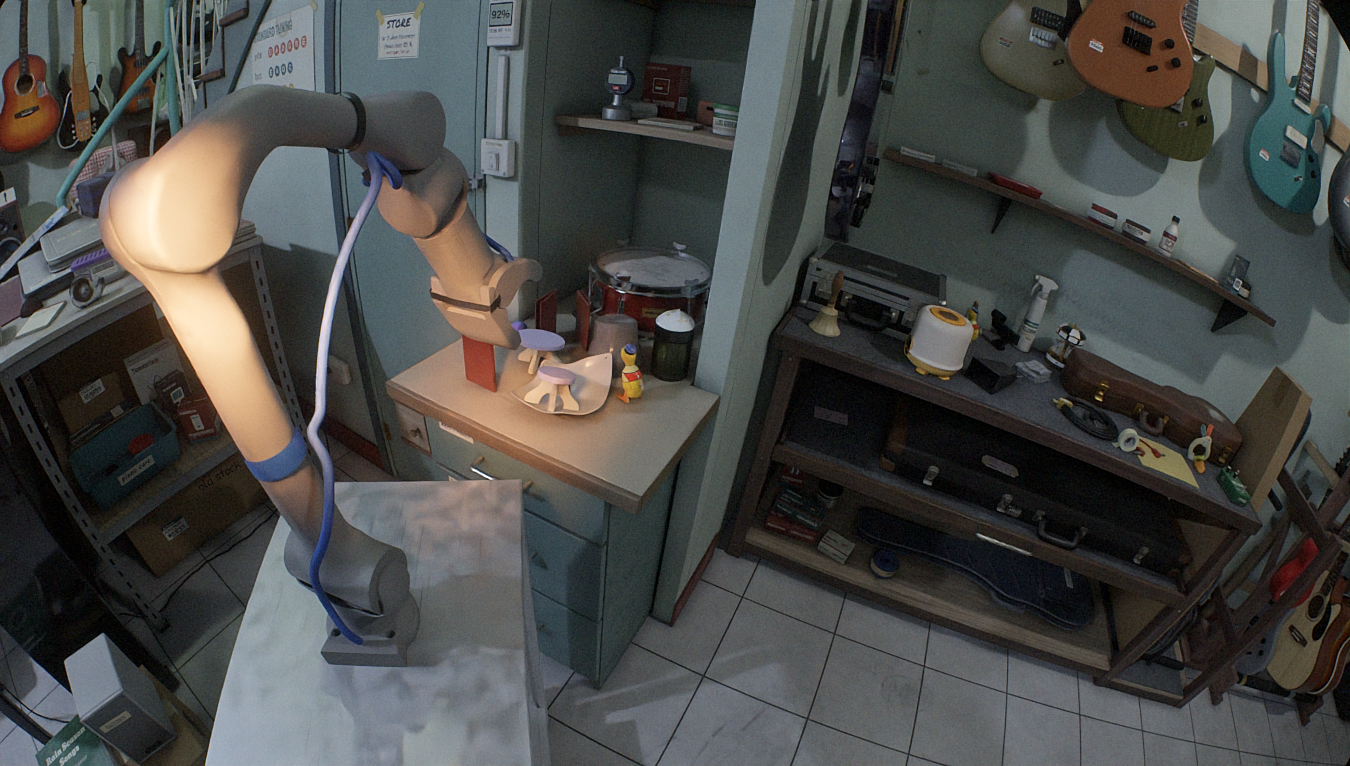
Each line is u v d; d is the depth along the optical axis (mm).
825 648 1420
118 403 1183
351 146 325
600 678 1211
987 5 1037
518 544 617
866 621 1506
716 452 1146
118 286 834
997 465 1284
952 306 1519
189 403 1125
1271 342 982
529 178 990
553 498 879
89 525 817
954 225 1401
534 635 878
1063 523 1184
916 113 1293
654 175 1363
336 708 405
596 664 1135
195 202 188
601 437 849
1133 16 671
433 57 896
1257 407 937
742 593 1567
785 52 658
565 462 791
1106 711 1182
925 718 1227
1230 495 880
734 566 1654
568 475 782
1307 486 998
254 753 340
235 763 325
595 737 1145
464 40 850
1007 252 1360
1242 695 1102
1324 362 866
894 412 1451
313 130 274
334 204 1232
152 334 1262
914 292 1231
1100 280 1247
